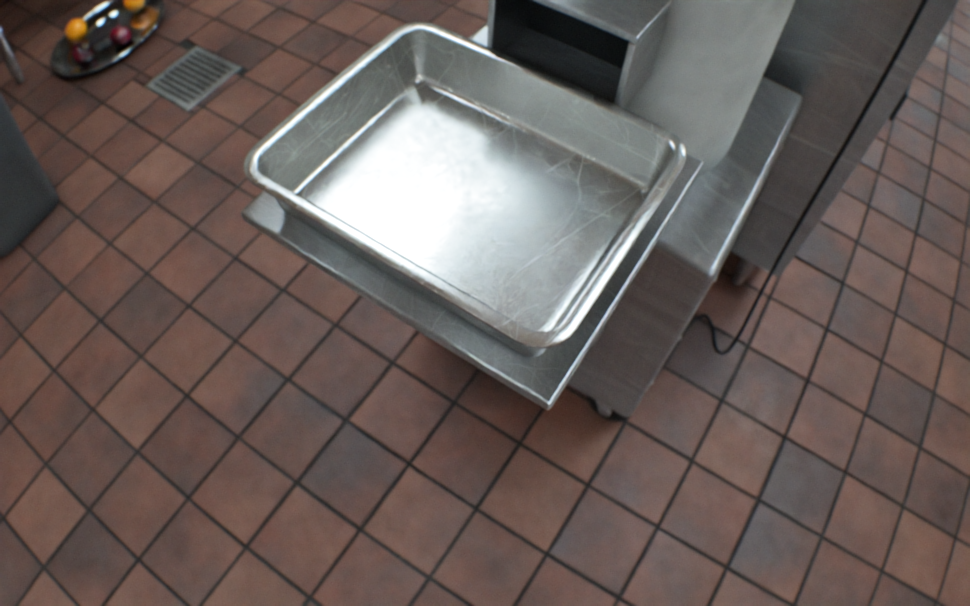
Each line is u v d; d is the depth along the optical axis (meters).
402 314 0.542
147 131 1.689
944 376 1.415
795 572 1.173
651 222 0.605
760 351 1.426
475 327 0.538
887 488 1.267
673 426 1.324
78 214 1.527
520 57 0.663
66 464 1.197
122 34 1.836
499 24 0.632
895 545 1.201
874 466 1.293
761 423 1.340
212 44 1.887
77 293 1.407
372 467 1.248
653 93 0.694
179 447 1.239
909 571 1.171
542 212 0.602
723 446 1.306
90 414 1.262
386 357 1.376
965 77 2.079
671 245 0.788
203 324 1.387
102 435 1.237
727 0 0.589
